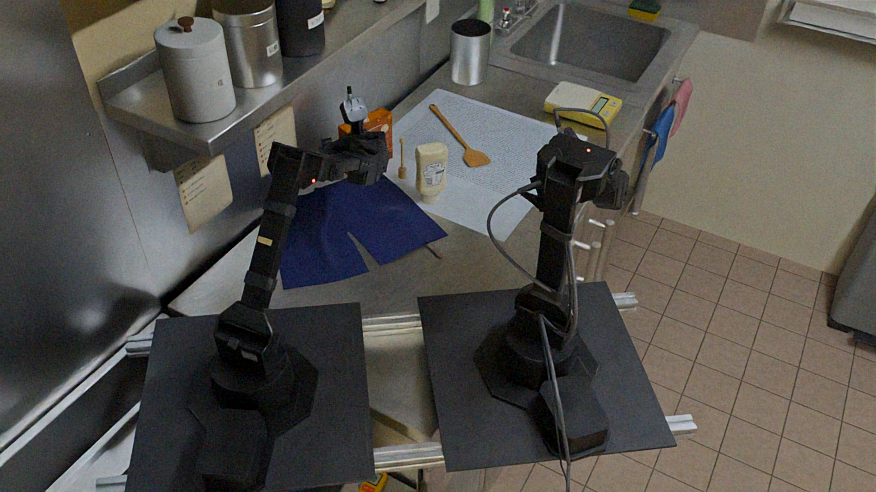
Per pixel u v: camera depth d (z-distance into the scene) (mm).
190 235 1459
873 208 2491
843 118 2367
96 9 1094
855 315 2441
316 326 1368
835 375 2366
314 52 1277
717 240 2838
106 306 1325
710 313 2555
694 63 2504
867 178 2442
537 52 2505
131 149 1247
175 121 1118
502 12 2276
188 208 1426
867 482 2086
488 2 2152
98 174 1203
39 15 1015
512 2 2461
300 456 1167
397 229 1618
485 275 1529
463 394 1261
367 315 1399
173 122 1116
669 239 2837
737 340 2467
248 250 1570
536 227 1644
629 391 1273
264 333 1146
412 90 2092
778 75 2389
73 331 1276
